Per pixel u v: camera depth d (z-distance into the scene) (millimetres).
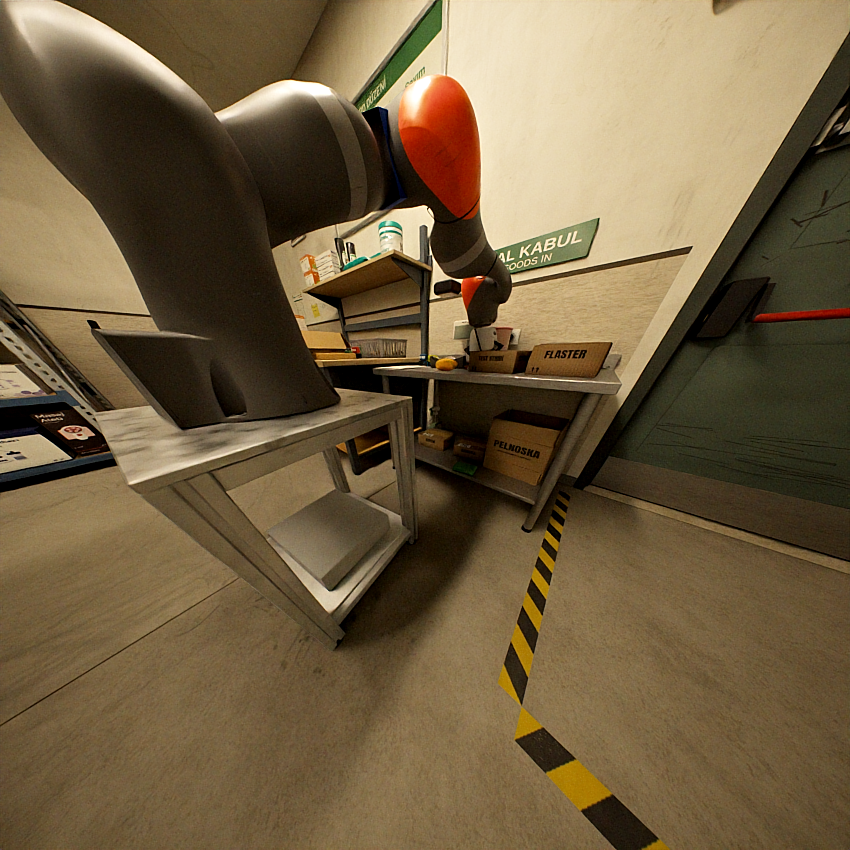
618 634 506
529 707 403
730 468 736
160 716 396
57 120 147
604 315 717
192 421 256
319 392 345
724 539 760
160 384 233
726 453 726
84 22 138
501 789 328
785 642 490
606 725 383
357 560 562
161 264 202
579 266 702
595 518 861
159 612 557
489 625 525
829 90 393
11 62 135
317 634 400
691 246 557
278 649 485
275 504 955
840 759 350
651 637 501
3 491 1061
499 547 735
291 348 307
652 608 557
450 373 661
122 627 526
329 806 316
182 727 384
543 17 542
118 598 589
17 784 334
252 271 238
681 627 518
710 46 440
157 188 173
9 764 351
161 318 237
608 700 411
